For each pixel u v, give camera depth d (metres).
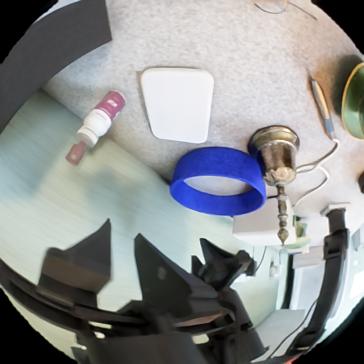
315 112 0.136
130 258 0.248
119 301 0.203
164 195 0.343
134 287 0.234
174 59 0.132
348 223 0.392
